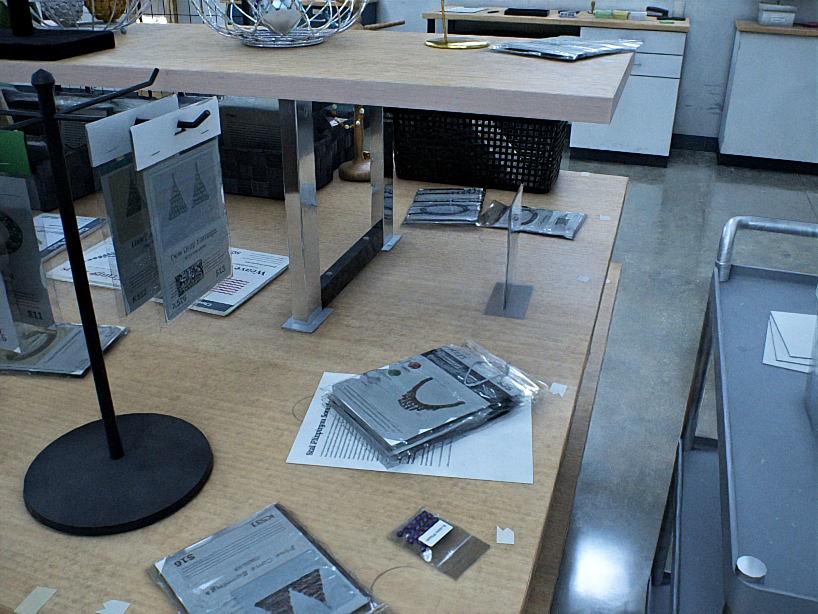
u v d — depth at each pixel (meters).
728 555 0.668
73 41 0.930
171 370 0.888
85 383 0.861
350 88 0.791
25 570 0.607
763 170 4.705
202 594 0.580
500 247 1.232
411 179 1.551
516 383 0.848
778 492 0.758
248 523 0.650
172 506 0.668
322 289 1.013
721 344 0.986
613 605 1.662
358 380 0.818
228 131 1.460
